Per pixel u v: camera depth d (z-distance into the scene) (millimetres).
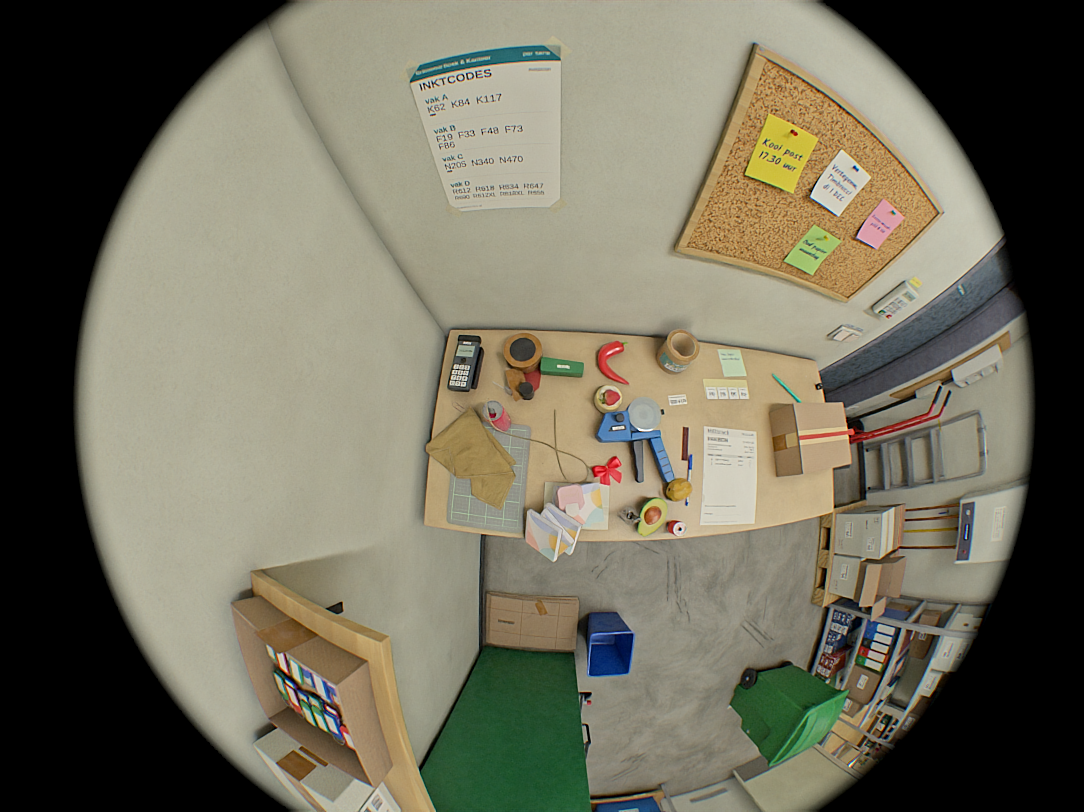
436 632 778
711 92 187
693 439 779
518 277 649
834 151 172
